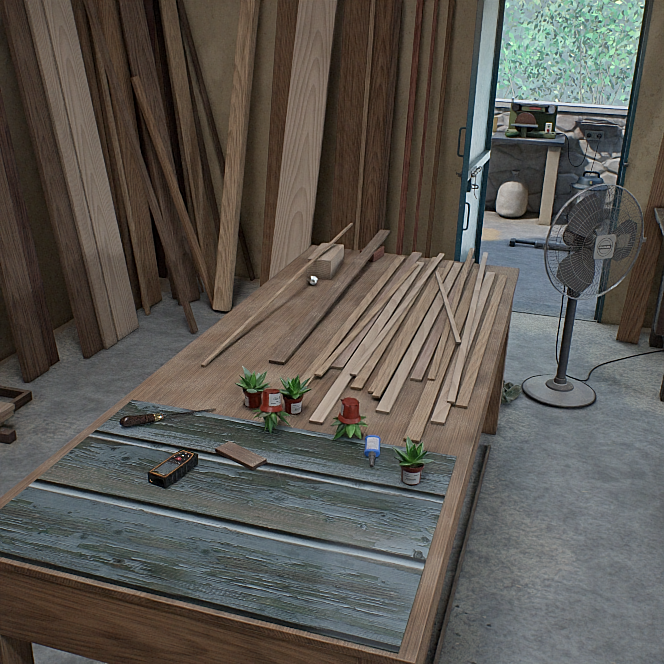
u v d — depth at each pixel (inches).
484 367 98.66
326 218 215.92
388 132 195.82
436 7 186.49
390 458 77.37
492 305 119.10
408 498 71.01
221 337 104.99
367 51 192.41
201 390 90.13
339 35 197.96
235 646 57.86
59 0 163.59
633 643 98.42
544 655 96.12
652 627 101.15
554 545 116.55
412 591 59.47
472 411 87.45
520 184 305.50
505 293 125.79
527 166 315.83
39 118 158.53
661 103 182.53
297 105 191.01
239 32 193.66
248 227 223.54
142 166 177.57
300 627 55.59
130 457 75.96
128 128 174.56
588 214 146.37
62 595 61.29
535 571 110.88
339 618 56.55
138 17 190.36
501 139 293.75
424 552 63.88
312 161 190.83
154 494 70.29
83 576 59.87
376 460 76.94
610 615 103.01
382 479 73.80
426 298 121.10
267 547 63.83
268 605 57.56
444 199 204.84
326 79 188.76
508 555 114.03
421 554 63.63
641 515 124.38
